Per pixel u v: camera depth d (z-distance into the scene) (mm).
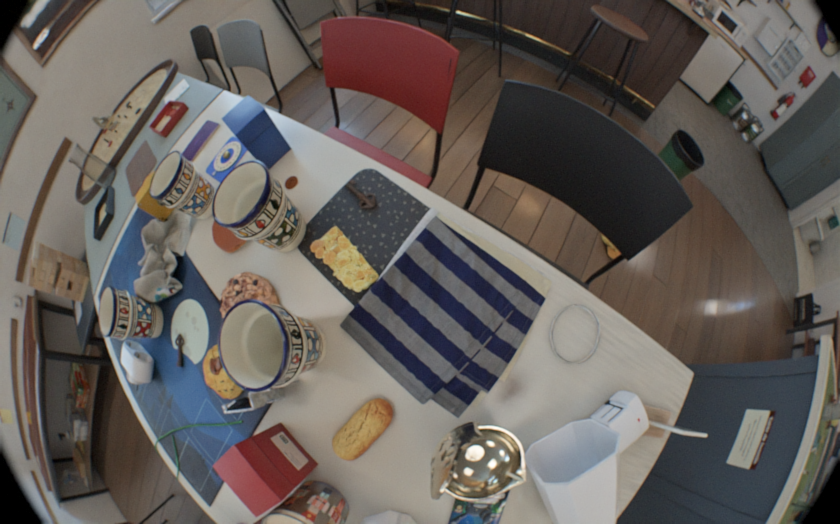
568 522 152
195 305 315
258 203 227
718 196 1157
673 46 757
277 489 165
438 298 297
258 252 339
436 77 461
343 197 356
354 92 1433
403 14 1775
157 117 466
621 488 208
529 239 1107
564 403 264
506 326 290
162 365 283
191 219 365
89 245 376
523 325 291
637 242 415
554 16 1162
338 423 269
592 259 1066
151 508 558
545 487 171
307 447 257
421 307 295
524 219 1135
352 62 549
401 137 1296
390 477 245
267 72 669
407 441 261
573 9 1033
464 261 307
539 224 1125
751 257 989
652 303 982
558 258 1075
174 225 359
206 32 666
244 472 163
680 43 703
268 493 157
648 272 1030
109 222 384
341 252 323
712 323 903
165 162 275
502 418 265
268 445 212
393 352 288
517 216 1141
